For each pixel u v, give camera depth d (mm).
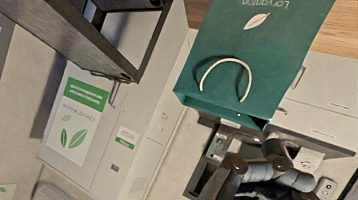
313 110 1127
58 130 1629
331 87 1095
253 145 1762
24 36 1765
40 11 690
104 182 1432
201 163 1757
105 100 1435
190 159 1803
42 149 1707
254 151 1787
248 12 417
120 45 1387
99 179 1451
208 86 453
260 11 406
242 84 421
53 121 1655
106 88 1433
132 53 1346
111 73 1096
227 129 1605
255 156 1764
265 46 400
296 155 1351
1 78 1754
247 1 419
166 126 1612
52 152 1656
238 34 425
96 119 1467
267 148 167
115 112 1399
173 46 1225
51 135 1663
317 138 1118
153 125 1359
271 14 396
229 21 435
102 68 1078
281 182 138
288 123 1175
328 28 466
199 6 578
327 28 467
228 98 433
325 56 1107
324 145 1105
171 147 1879
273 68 394
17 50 1766
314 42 521
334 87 1089
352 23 430
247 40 416
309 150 1261
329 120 1097
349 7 402
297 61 376
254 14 411
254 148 1793
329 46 512
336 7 413
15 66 1809
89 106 1496
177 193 1850
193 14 620
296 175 133
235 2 431
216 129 1707
